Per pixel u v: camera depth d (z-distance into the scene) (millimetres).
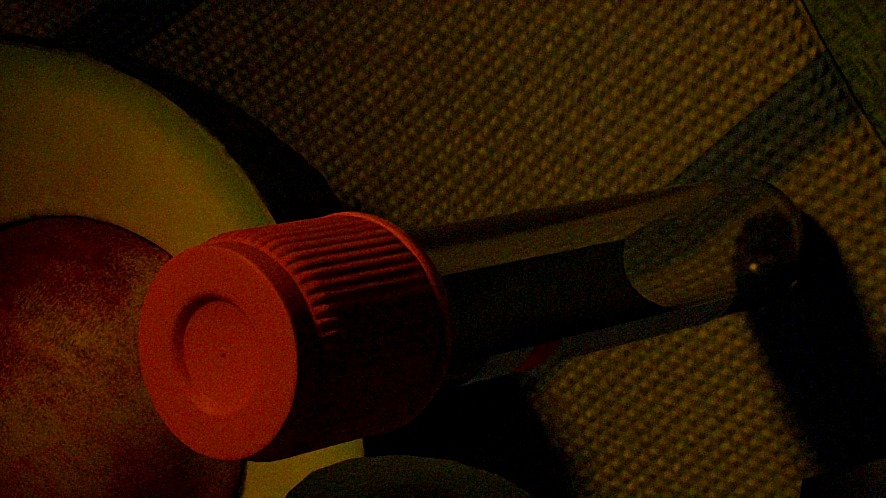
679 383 242
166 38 281
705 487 242
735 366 238
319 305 169
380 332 173
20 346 235
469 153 256
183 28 279
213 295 171
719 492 241
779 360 235
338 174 267
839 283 230
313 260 171
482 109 254
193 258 171
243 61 274
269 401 168
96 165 245
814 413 233
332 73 266
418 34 258
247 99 274
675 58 238
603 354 248
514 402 256
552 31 247
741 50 233
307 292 168
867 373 229
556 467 253
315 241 173
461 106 255
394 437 231
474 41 253
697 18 236
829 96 228
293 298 167
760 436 237
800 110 230
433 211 259
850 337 230
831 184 229
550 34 247
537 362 196
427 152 259
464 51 254
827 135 229
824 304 231
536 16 248
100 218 245
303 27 268
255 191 232
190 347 173
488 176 254
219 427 171
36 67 249
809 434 233
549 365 252
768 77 232
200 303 172
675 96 239
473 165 255
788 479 236
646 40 240
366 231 178
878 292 227
